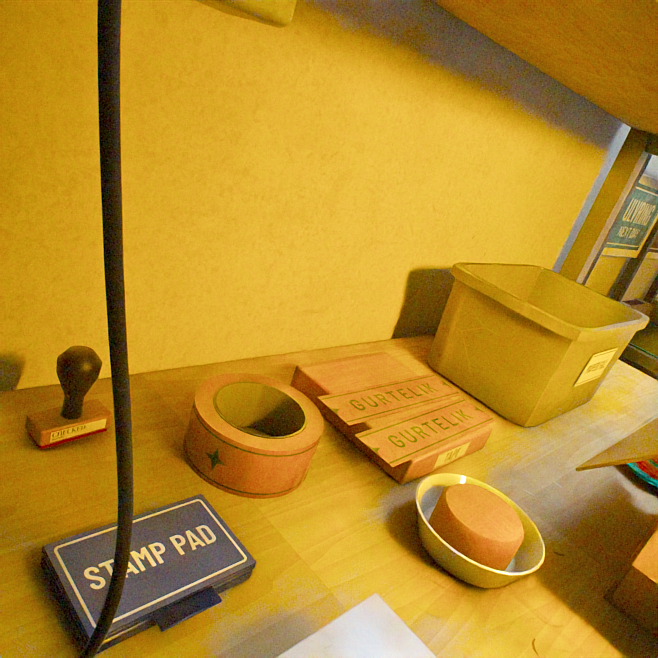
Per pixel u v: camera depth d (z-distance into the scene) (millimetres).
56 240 452
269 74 510
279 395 511
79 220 457
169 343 583
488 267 815
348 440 561
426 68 643
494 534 434
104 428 455
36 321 473
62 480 399
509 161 864
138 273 518
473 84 714
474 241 911
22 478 389
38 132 405
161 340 574
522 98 804
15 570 327
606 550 530
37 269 453
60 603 314
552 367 669
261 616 351
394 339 850
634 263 1475
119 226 172
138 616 308
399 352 810
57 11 378
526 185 938
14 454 406
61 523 366
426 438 551
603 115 1005
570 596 457
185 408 523
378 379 638
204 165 510
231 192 544
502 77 748
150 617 315
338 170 627
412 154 700
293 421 505
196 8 438
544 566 481
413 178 724
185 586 334
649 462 687
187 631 326
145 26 420
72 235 459
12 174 407
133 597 317
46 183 426
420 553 447
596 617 444
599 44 501
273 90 521
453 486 476
